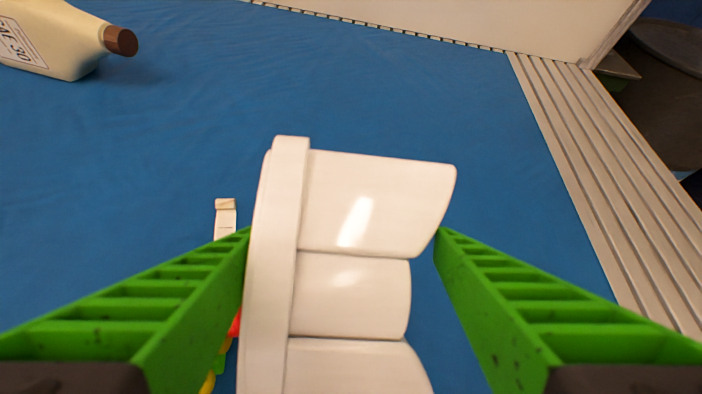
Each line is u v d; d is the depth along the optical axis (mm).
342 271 108
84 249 284
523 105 564
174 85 461
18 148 348
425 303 295
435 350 269
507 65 666
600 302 72
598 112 598
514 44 707
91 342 62
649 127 1021
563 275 337
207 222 320
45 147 354
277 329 99
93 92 427
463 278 93
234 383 234
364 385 110
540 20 661
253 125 427
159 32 556
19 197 309
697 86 896
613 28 649
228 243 104
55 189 321
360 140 438
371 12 695
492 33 695
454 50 679
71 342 62
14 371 51
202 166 367
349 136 440
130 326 62
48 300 253
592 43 683
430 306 294
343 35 651
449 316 290
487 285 78
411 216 114
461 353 270
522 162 456
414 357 110
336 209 111
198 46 543
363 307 106
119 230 301
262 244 101
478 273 85
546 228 378
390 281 109
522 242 359
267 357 100
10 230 286
